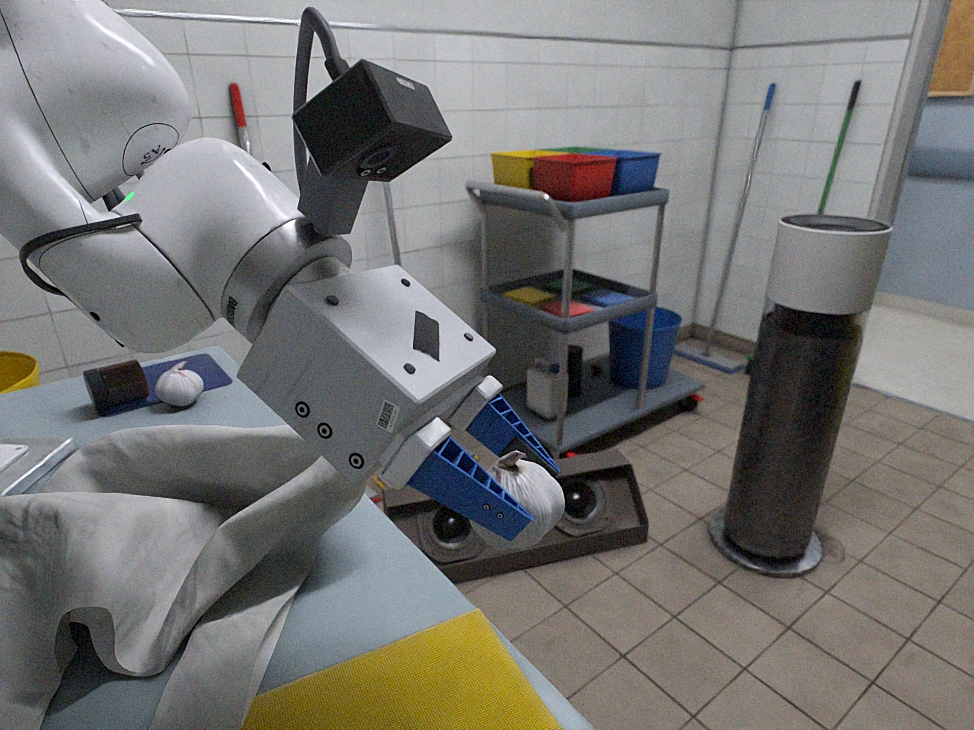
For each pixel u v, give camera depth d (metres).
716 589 1.678
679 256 3.109
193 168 0.314
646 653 1.488
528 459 0.346
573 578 1.721
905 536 1.870
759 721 1.325
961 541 1.847
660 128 2.714
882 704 1.359
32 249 0.284
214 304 0.322
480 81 2.089
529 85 2.216
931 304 3.619
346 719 0.359
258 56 1.652
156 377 0.806
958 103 3.283
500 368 2.591
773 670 1.441
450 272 2.271
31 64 0.293
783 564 1.734
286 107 1.737
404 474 0.282
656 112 2.665
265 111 1.707
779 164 2.793
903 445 2.350
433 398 0.292
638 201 1.944
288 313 0.281
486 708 0.364
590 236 2.665
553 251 2.558
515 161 1.963
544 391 2.259
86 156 0.312
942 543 1.840
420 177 2.068
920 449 2.323
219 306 0.321
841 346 1.466
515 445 0.347
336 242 0.328
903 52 2.318
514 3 2.074
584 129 2.444
